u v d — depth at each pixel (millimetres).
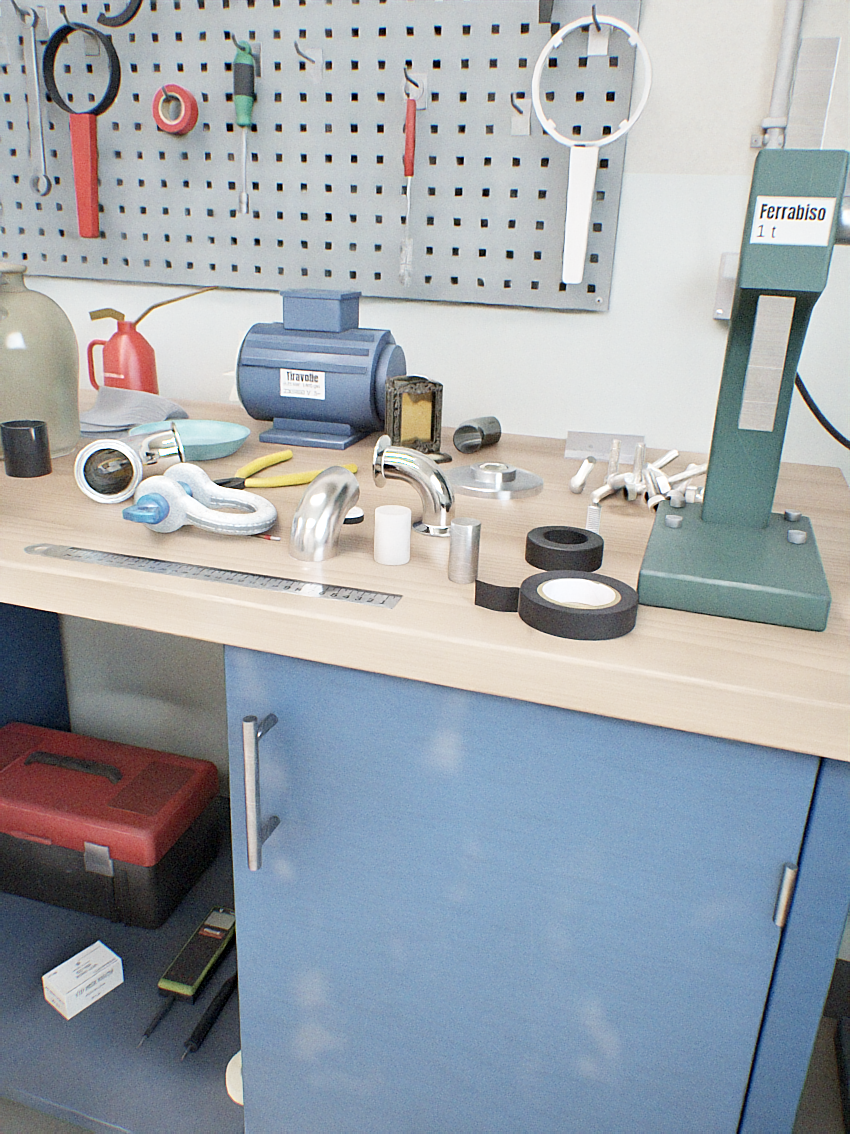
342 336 1148
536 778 680
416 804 722
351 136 1226
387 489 994
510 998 757
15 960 1271
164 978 1218
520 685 630
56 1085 1090
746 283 639
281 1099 891
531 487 987
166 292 1408
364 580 732
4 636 1541
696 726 599
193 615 700
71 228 1403
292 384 1153
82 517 858
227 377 1423
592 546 768
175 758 1445
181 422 1176
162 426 1162
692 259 1160
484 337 1276
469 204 1206
